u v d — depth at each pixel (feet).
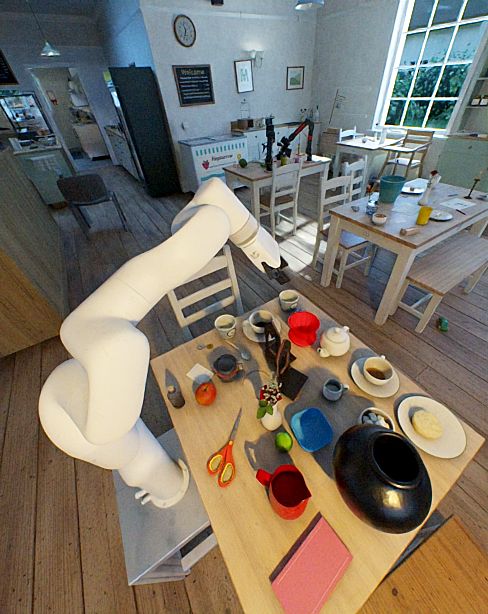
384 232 5.104
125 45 13.827
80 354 1.070
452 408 4.690
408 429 2.209
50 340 6.526
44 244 8.130
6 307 5.652
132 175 19.193
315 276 8.073
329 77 15.001
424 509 1.376
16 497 3.979
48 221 10.122
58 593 3.185
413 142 11.248
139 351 1.154
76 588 3.210
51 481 4.121
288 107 16.176
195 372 2.801
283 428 2.300
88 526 3.667
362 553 1.670
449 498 3.699
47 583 3.256
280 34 13.692
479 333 5.990
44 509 3.845
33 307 5.960
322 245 9.567
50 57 17.056
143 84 11.926
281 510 1.686
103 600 3.122
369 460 1.401
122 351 1.086
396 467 1.803
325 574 1.578
